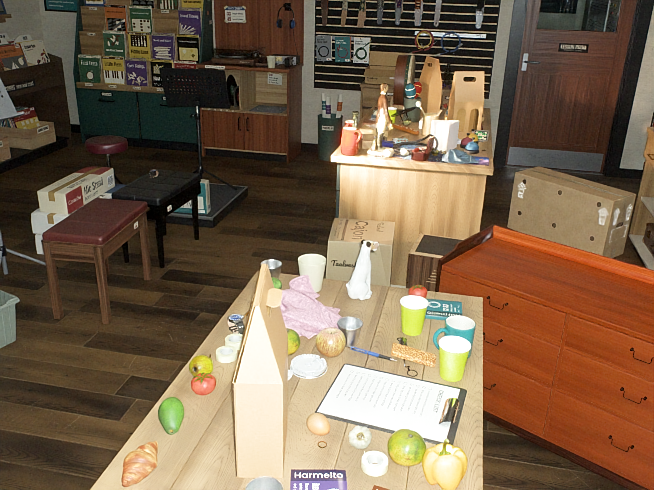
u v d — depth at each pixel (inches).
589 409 91.27
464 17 235.52
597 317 87.25
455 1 234.14
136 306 142.01
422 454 52.18
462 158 135.38
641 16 223.18
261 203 207.05
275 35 252.46
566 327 90.36
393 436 53.03
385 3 239.48
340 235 128.96
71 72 277.77
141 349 126.11
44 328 132.38
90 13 258.31
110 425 105.00
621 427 88.79
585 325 88.11
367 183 137.99
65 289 148.52
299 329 70.86
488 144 148.98
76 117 285.44
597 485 95.53
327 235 183.41
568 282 97.08
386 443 55.47
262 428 49.31
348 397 61.04
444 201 135.87
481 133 150.94
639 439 87.53
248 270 160.61
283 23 250.07
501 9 232.58
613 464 91.18
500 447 102.67
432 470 50.04
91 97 262.12
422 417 58.58
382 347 69.71
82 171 177.35
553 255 106.41
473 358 68.19
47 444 100.43
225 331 71.89
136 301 144.13
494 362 100.16
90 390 113.49
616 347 86.05
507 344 97.34
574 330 89.40
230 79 251.28
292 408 59.55
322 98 253.66
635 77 230.80
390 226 134.08
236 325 73.17
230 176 233.15
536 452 101.82
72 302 142.90
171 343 128.42
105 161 246.59
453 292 101.30
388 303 79.06
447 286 101.75
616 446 90.09
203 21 247.73
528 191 183.78
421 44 238.32
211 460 52.96
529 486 94.96
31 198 205.43
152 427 56.56
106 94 260.19
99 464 96.72
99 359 122.51
